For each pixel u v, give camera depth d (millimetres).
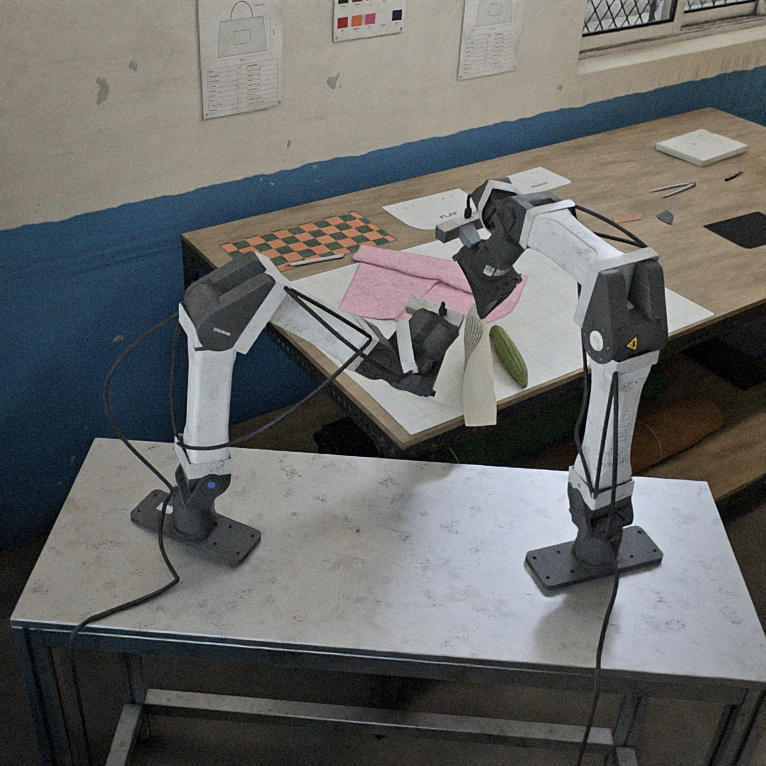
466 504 1497
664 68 2989
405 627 1287
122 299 2291
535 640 1274
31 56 1908
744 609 1330
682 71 3044
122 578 1348
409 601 1326
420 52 2436
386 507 1486
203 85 2141
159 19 2018
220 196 2308
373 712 1921
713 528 1466
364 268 2105
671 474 2479
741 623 1308
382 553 1402
